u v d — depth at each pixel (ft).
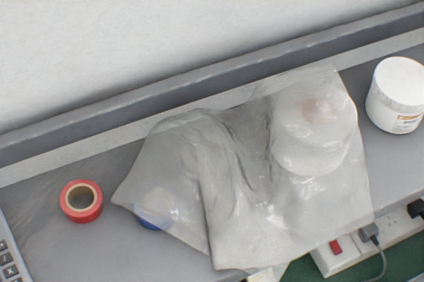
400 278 3.723
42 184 2.357
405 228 3.774
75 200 2.320
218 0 2.303
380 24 2.687
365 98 2.670
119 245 2.214
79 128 2.340
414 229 3.801
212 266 2.176
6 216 2.265
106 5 2.078
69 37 2.116
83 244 2.210
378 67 2.493
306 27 2.672
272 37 2.625
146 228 2.260
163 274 2.152
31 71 2.158
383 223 3.795
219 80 2.496
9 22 1.938
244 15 2.435
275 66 2.589
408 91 2.419
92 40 2.179
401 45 3.150
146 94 2.388
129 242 2.223
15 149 2.263
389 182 2.409
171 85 2.418
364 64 2.795
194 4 2.265
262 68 2.560
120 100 2.366
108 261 2.174
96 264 2.164
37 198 2.318
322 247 3.693
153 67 2.444
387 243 3.746
